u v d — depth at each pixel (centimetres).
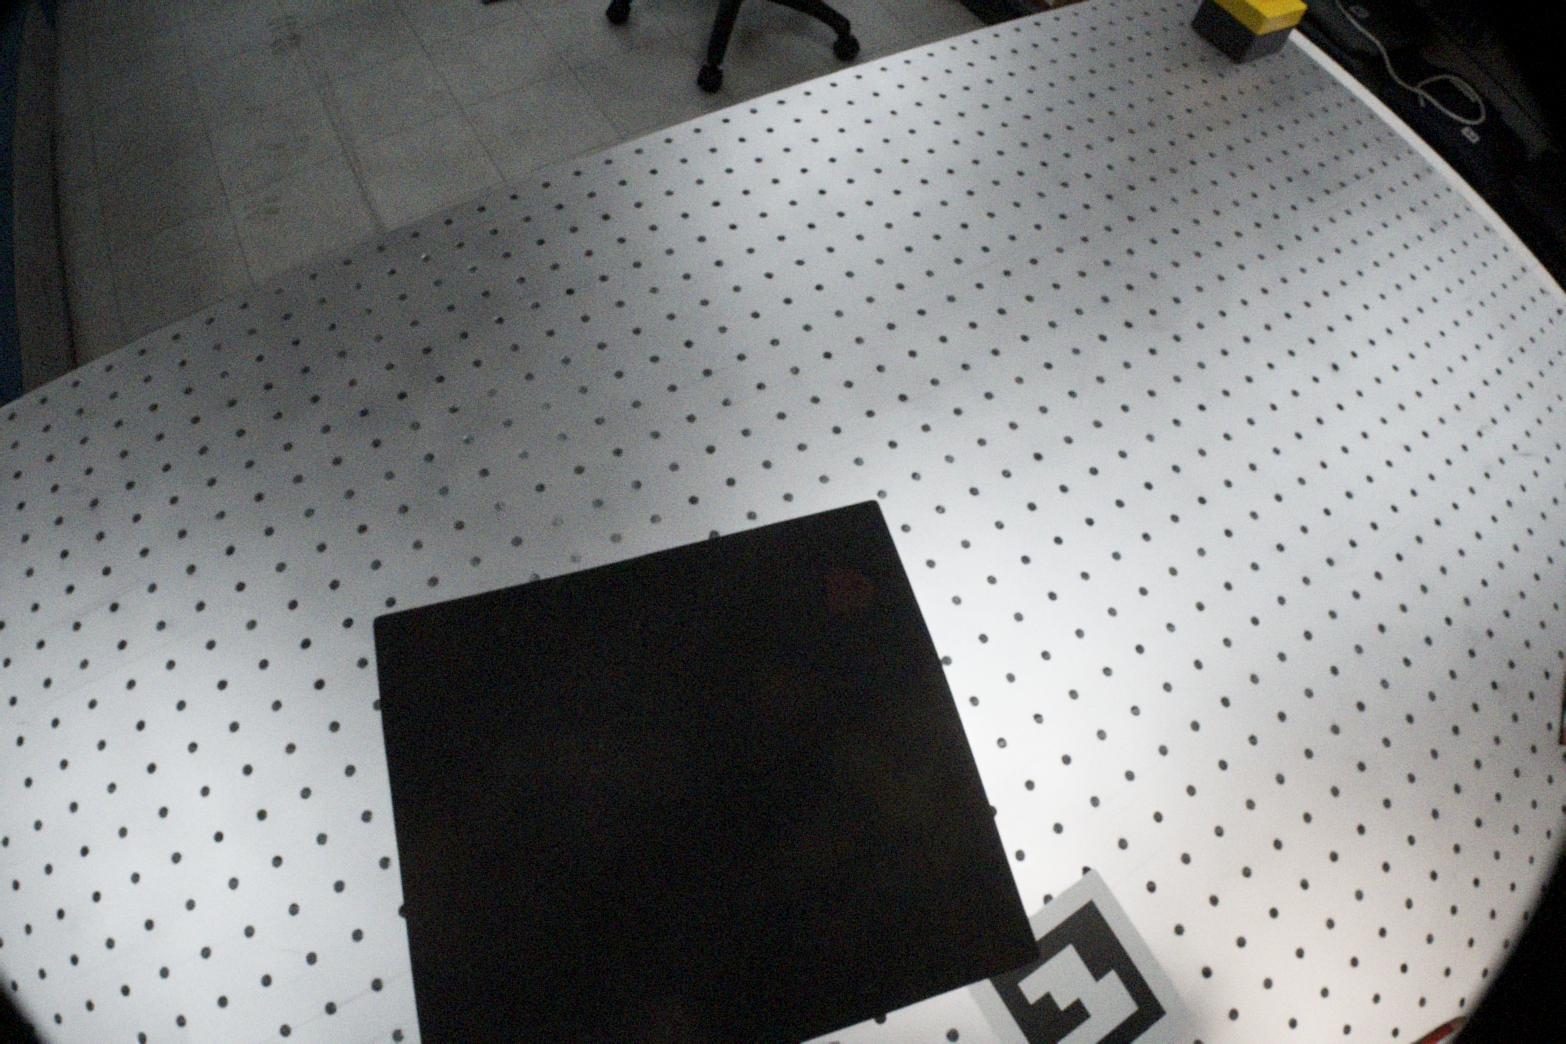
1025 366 50.4
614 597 42.4
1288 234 57.2
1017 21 67.1
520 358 49.0
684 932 35.6
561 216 54.3
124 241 163.4
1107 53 65.9
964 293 52.8
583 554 43.6
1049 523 45.6
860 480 46.3
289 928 34.7
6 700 38.2
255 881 35.5
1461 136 125.7
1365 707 41.3
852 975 35.0
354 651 40.7
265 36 196.4
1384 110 66.5
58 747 37.4
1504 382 52.4
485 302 50.8
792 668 41.2
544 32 197.8
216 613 41.1
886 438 47.6
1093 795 39.0
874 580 43.5
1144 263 54.8
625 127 182.2
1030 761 39.7
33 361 130.3
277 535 43.3
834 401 48.6
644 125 182.8
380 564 43.6
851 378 49.4
